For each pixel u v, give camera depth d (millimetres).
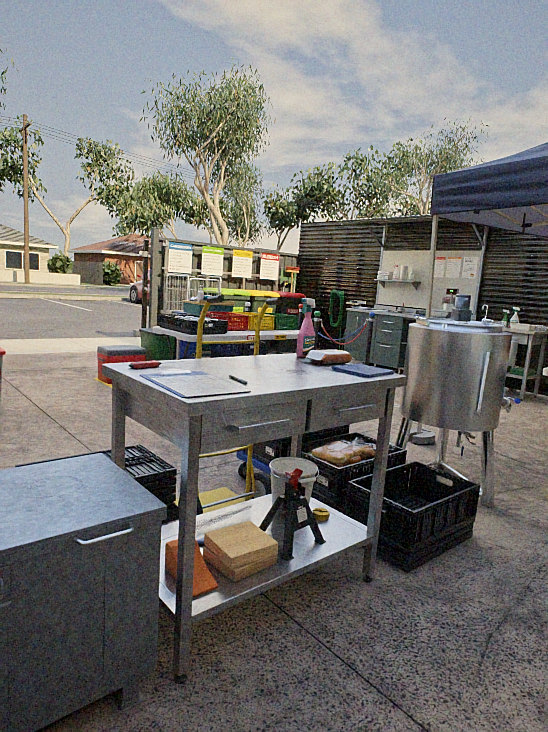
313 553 1870
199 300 5823
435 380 2838
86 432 3725
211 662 1589
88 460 1598
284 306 8532
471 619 1892
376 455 2003
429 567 2230
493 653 1720
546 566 2311
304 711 1432
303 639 1722
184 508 1398
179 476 3036
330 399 1718
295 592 1980
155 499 1357
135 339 9023
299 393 1564
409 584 2089
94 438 3606
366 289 8496
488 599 2025
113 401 1750
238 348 5428
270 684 1519
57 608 1184
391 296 7959
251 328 4808
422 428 4498
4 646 1114
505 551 2419
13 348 7148
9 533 1134
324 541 1954
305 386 1608
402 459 2811
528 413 5395
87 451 3340
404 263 7737
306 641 1713
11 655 1131
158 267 7841
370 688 1531
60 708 1236
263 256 8964
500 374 2828
